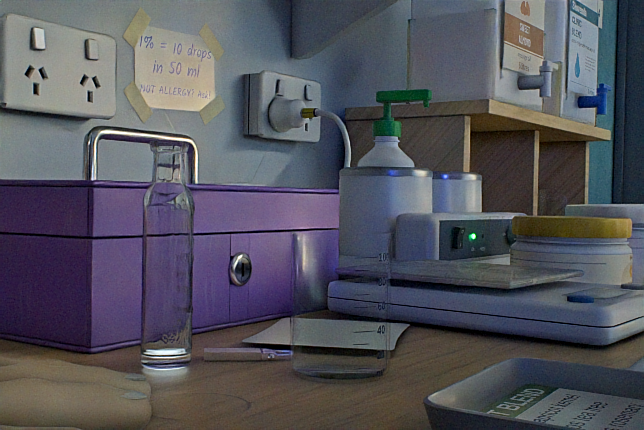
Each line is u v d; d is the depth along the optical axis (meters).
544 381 0.357
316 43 1.036
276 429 0.306
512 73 1.102
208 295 0.520
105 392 0.284
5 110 0.730
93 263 0.442
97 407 0.279
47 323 0.462
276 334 0.479
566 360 0.452
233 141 0.977
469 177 0.906
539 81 1.099
